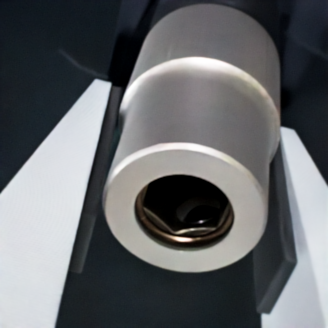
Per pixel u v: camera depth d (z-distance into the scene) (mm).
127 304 152
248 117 88
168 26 104
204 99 86
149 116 86
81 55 117
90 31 114
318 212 92
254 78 93
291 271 87
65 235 74
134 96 96
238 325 151
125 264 144
